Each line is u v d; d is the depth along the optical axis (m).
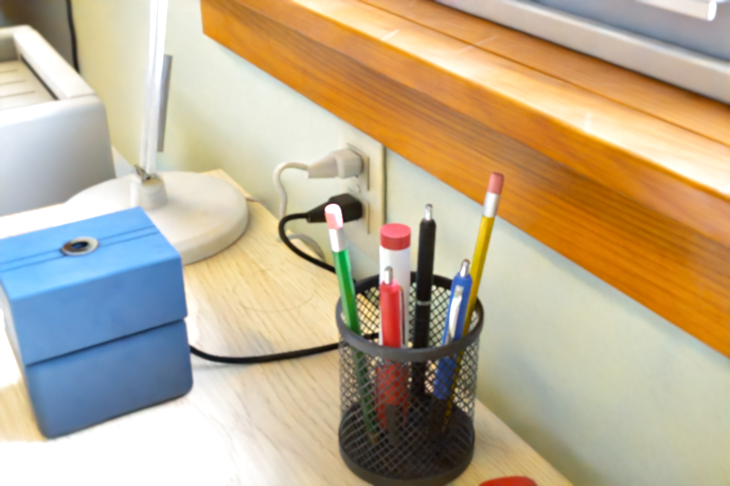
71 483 0.497
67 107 0.883
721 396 0.430
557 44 0.534
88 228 0.548
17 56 1.152
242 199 0.787
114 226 0.550
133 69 1.230
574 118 0.420
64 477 0.501
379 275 0.510
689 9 0.424
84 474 0.503
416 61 0.512
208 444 0.526
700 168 0.367
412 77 0.520
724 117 0.421
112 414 0.540
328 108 0.692
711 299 0.400
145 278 0.512
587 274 0.495
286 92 0.793
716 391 0.432
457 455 0.492
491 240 0.569
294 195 0.836
